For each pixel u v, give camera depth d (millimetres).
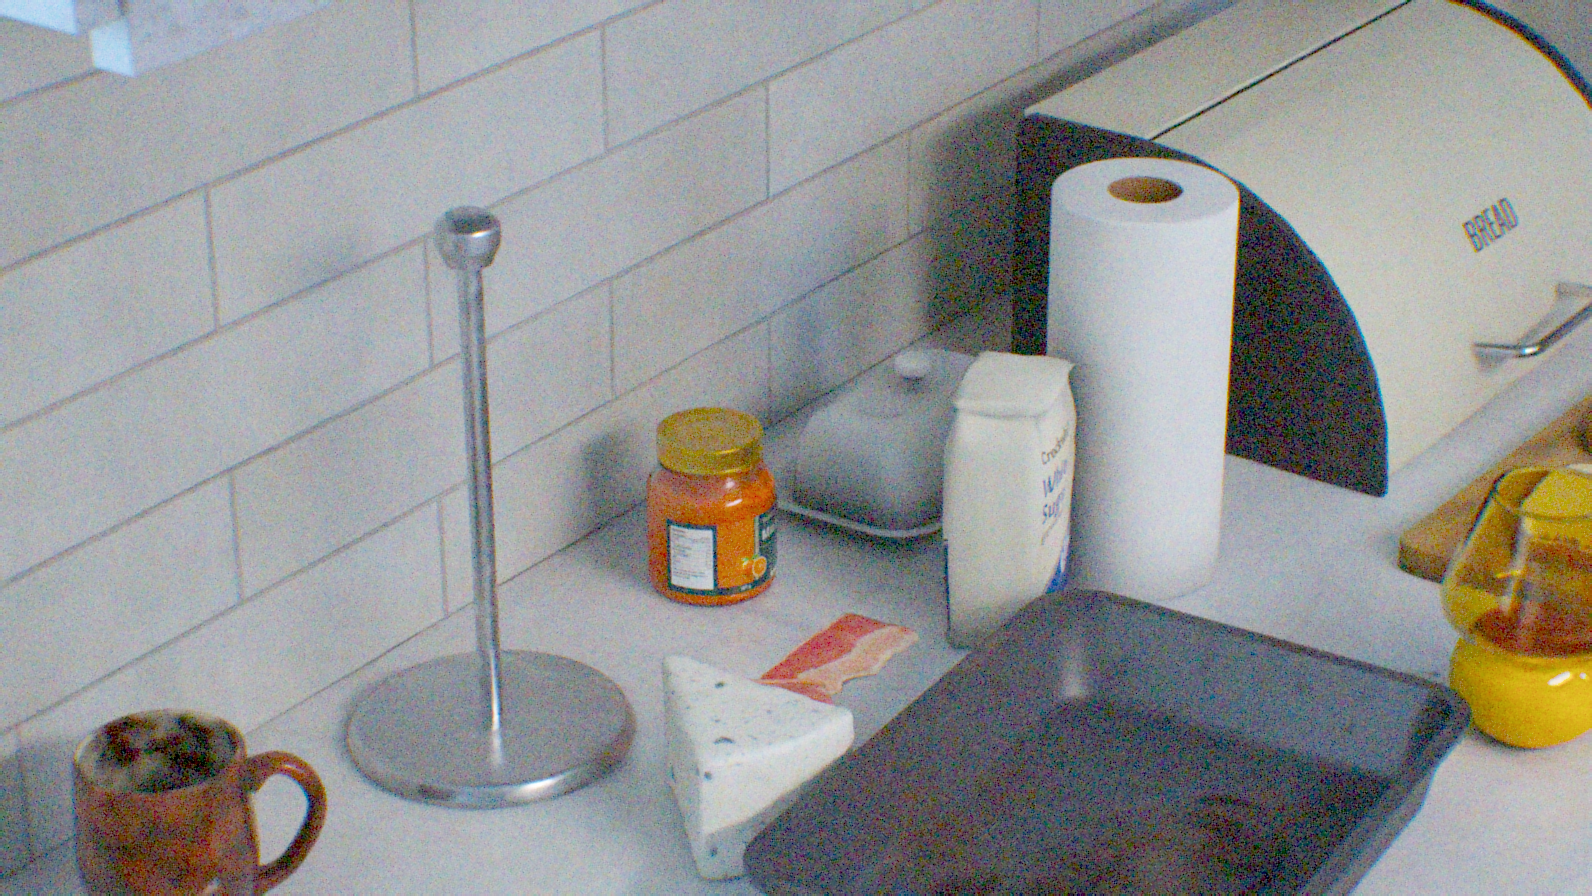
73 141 1490
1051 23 2182
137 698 1619
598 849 1596
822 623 1801
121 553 1584
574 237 1815
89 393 1539
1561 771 1659
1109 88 2037
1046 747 1678
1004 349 2133
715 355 1957
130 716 1523
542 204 1784
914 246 2112
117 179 1519
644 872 1578
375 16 1635
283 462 1664
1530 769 1661
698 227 1909
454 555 1799
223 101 1563
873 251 2072
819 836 1533
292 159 1612
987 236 2184
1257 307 1939
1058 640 1712
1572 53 2763
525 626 1799
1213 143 1966
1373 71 2090
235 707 1681
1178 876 1568
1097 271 1743
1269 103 2027
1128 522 1798
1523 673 1646
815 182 1998
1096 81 2049
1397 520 1911
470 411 1609
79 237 1508
